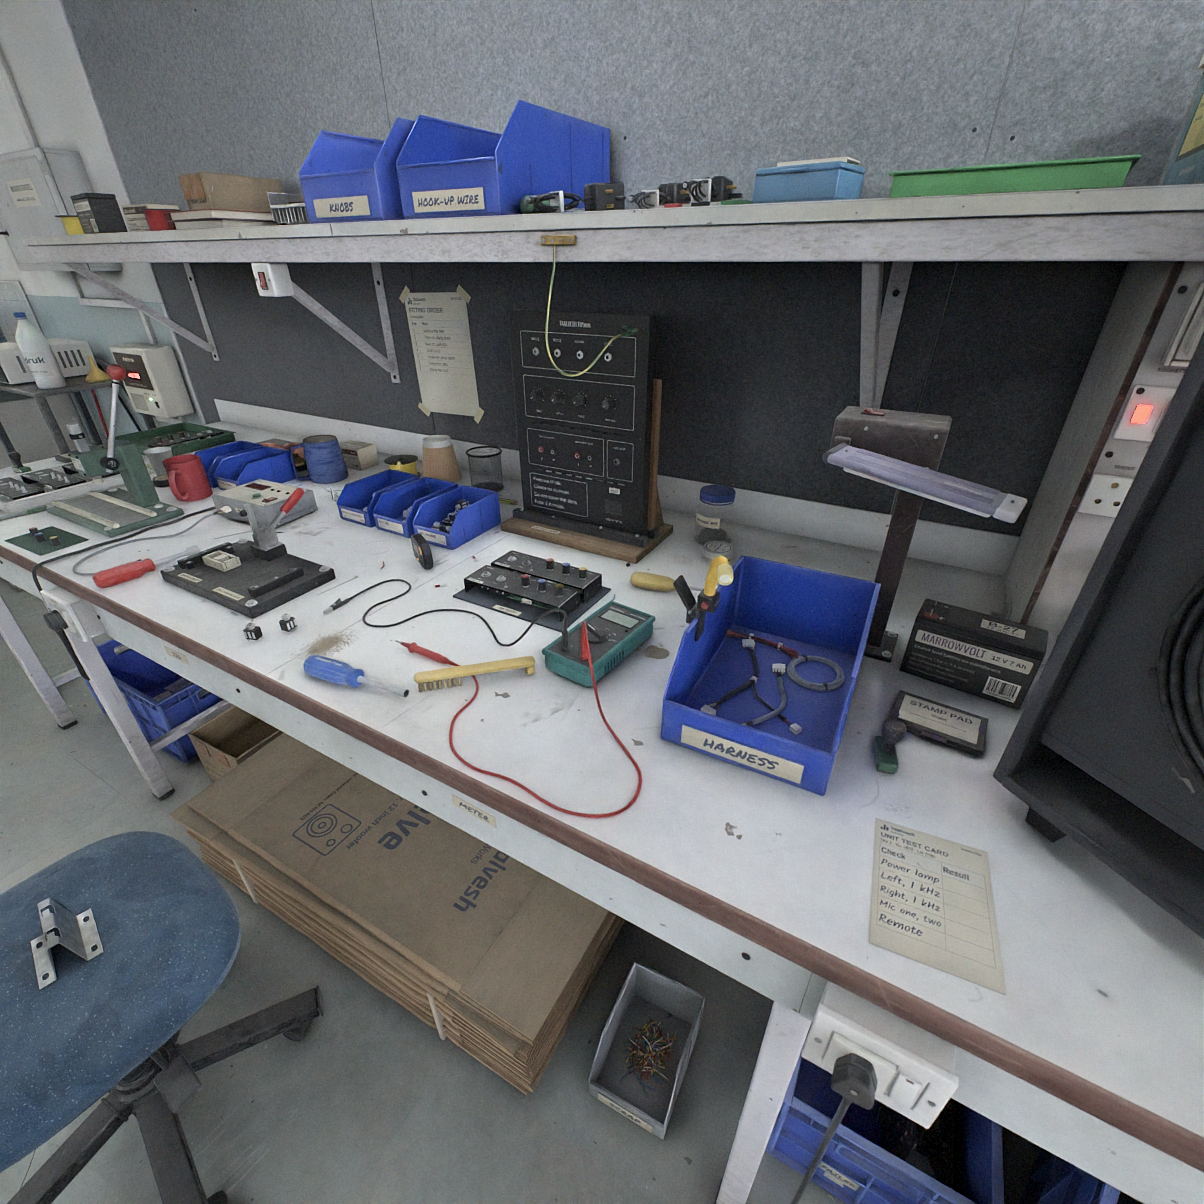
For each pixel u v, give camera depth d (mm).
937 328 1000
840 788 674
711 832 624
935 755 717
